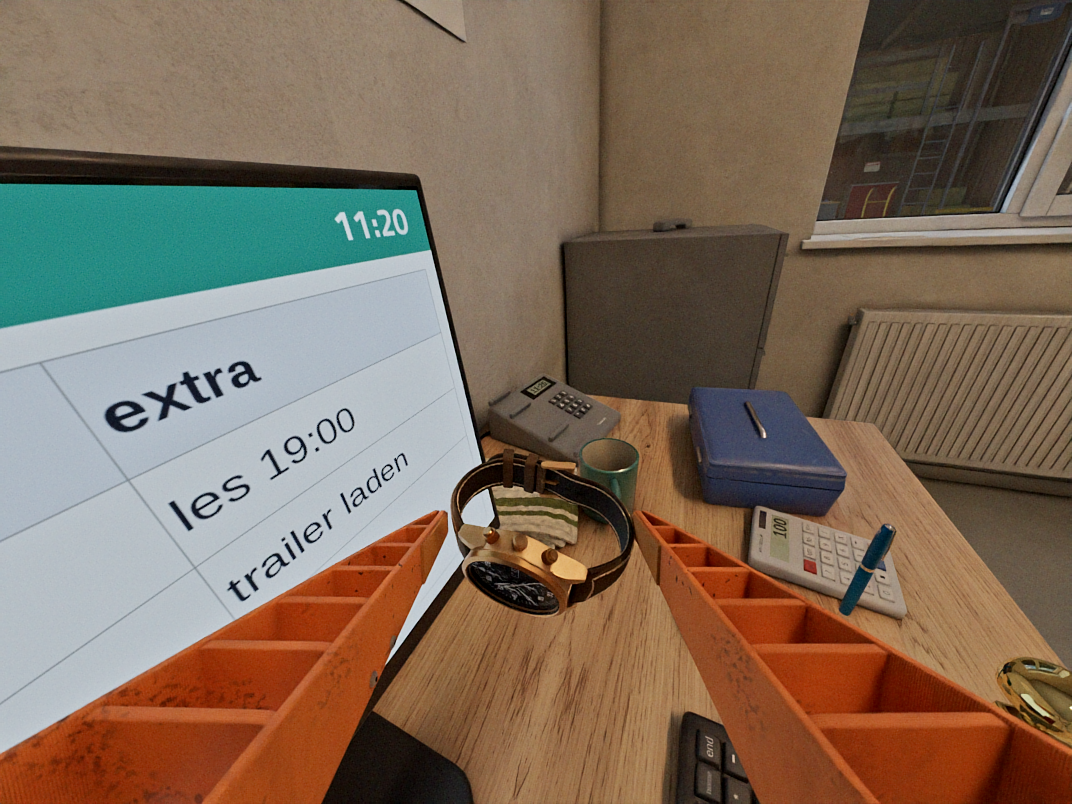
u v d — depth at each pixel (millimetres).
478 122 650
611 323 1194
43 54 215
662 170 1429
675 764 290
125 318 127
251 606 170
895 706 70
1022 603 1086
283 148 349
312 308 186
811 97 1196
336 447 204
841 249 1346
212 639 74
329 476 201
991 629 360
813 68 1165
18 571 110
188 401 144
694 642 94
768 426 561
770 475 485
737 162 1338
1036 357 1211
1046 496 1444
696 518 516
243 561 166
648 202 1494
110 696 60
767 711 64
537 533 483
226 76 300
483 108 660
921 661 340
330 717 69
